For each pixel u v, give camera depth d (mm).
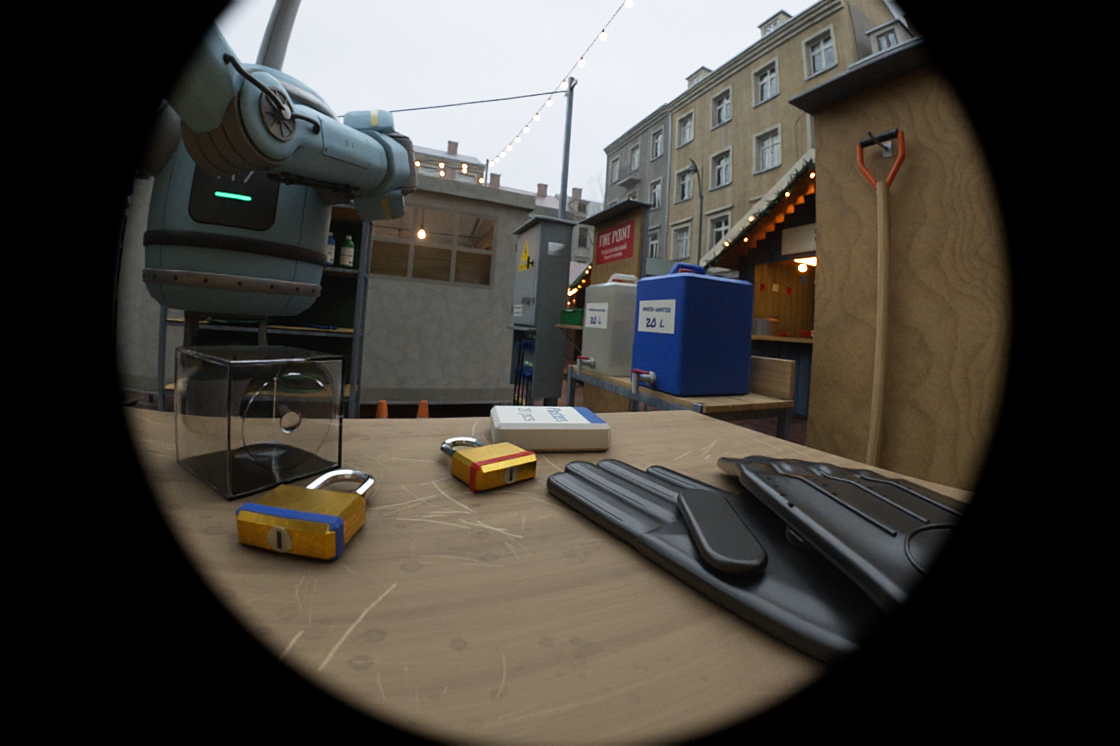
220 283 543
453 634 120
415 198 3649
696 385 1122
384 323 3537
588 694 99
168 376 2807
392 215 747
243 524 146
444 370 3749
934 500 155
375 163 608
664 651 118
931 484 259
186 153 514
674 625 131
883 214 887
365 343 3471
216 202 530
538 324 2390
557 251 2444
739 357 1191
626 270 2072
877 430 866
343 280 2465
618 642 122
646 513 202
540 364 2393
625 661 113
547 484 242
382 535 177
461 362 3816
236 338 622
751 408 1068
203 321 1897
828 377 1048
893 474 288
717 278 1164
